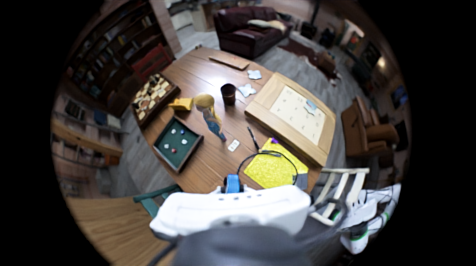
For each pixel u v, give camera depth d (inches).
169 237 2.19
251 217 3.15
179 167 15.71
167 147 17.56
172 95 21.08
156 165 45.33
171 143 18.30
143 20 25.83
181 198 4.85
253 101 18.51
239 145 17.95
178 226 2.74
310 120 17.09
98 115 29.52
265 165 16.43
